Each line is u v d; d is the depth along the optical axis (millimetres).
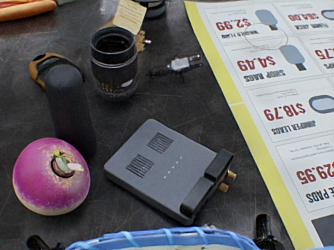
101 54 521
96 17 738
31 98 595
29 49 670
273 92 618
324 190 505
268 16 753
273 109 595
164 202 463
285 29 728
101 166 521
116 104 594
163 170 492
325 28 740
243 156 542
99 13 746
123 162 497
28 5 706
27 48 671
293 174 521
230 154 488
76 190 442
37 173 421
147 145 518
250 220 479
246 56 673
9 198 483
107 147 542
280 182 514
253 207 491
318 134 565
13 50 667
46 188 420
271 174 522
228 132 569
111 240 324
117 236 327
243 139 562
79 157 463
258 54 677
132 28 653
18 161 435
